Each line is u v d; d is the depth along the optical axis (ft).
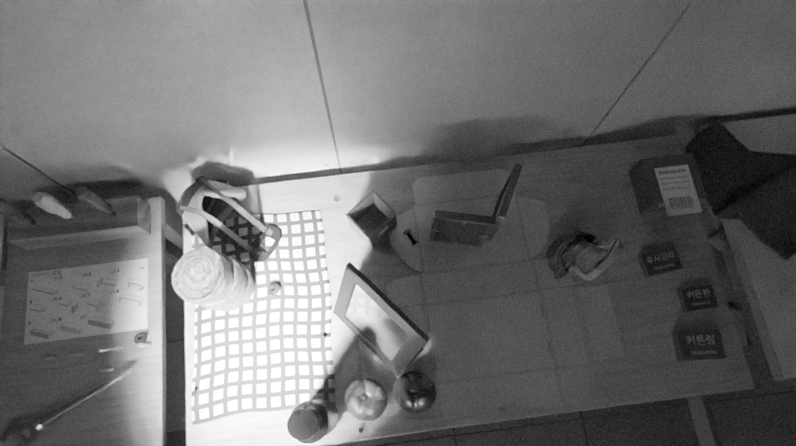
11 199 4.302
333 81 3.315
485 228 3.779
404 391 3.689
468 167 4.418
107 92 3.140
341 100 3.530
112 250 4.206
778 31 3.443
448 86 3.536
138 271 4.157
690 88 3.995
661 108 4.241
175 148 3.854
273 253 4.201
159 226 4.263
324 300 4.096
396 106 3.690
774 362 3.955
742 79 3.971
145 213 4.187
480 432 6.255
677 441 6.237
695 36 3.370
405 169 4.411
